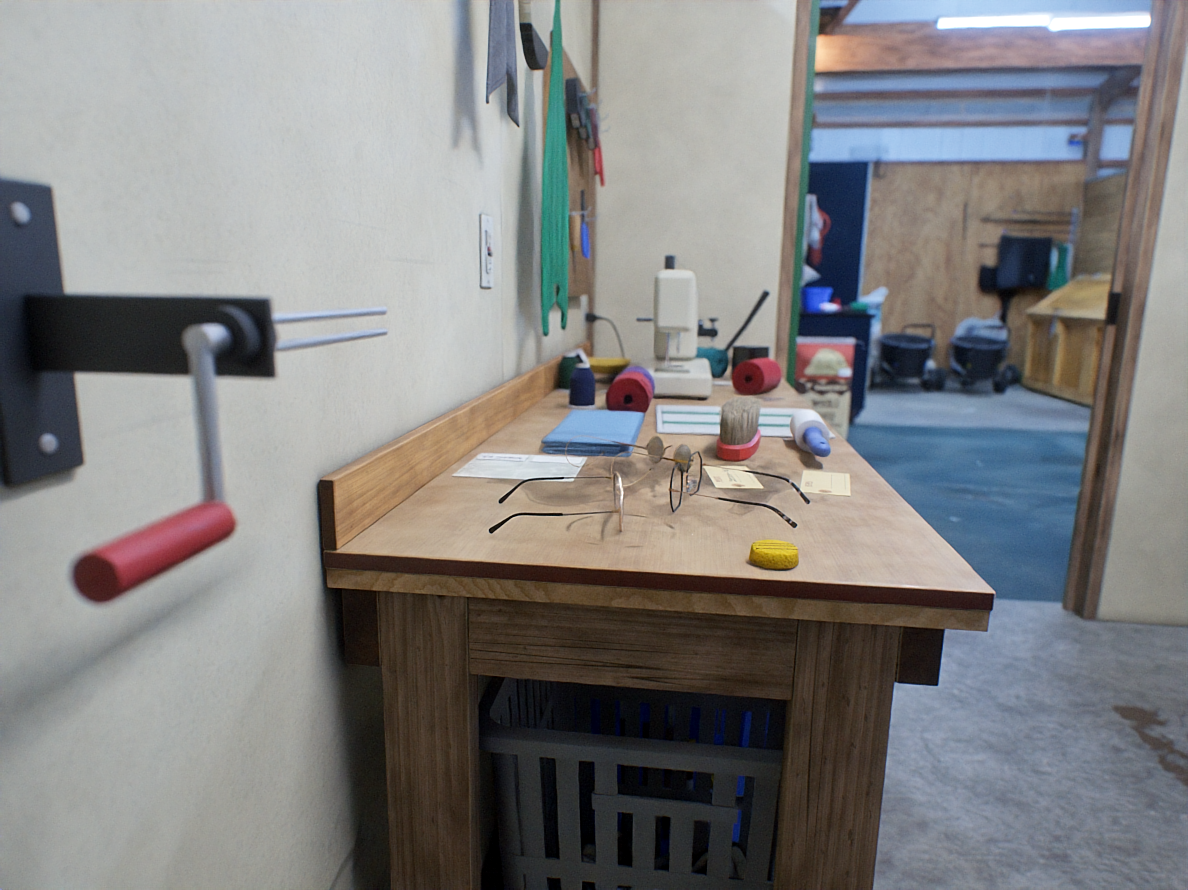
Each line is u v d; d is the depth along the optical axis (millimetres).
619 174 2466
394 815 804
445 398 1096
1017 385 8926
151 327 384
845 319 6104
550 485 983
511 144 1421
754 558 708
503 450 1186
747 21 2330
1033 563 3073
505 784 861
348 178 762
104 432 456
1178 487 2425
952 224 9166
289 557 677
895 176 9147
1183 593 2486
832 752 726
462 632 753
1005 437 5724
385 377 876
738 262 2470
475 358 1242
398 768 793
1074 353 7545
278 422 650
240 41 574
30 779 413
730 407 1181
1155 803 1635
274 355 381
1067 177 8906
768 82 2355
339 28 730
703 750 803
